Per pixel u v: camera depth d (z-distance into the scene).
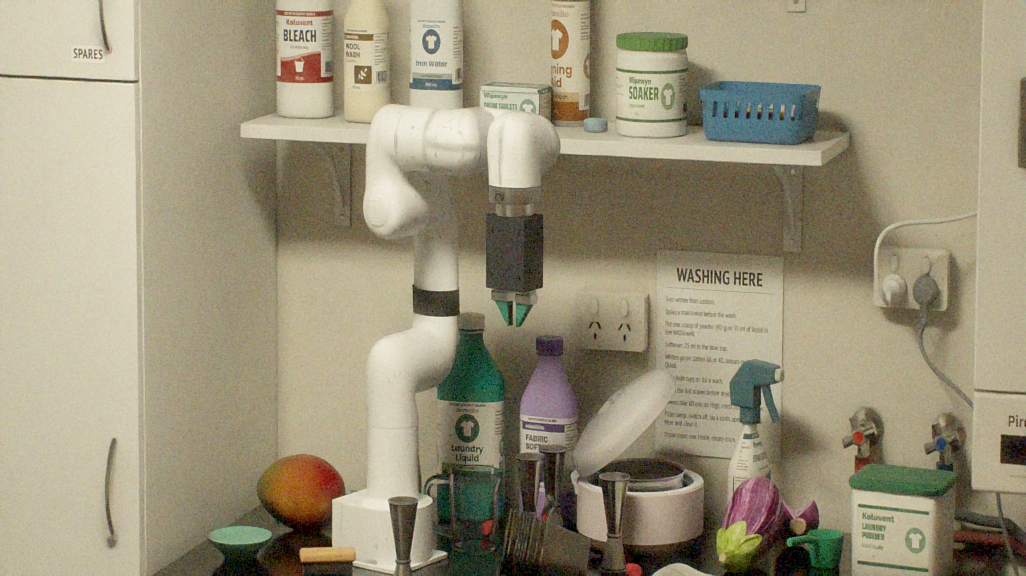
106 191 4.522
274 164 5.039
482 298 4.970
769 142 4.610
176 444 4.688
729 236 4.833
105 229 4.530
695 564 4.634
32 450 4.608
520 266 4.424
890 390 4.784
